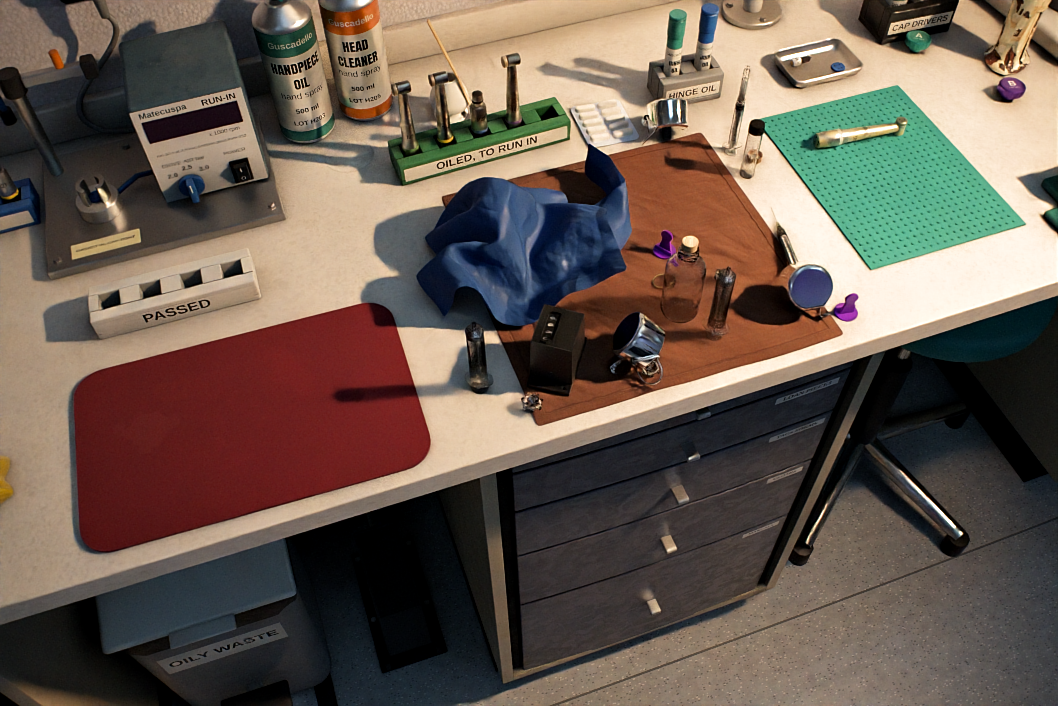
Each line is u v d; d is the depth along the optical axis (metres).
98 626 1.373
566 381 0.918
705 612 1.719
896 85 1.189
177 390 0.928
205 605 1.295
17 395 0.932
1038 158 1.109
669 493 1.210
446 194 1.089
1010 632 1.682
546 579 1.299
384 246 1.042
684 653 1.675
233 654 1.419
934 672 1.643
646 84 1.201
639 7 1.295
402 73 1.225
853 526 1.815
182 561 0.839
